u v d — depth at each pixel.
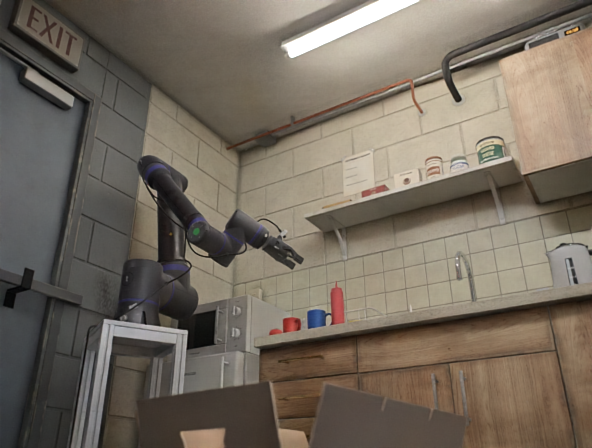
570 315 1.703
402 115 3.042
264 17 2.621
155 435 0.911
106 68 2.771
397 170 2.926
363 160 3.071
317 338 2.139
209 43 2.774
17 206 2.197
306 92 3.115
